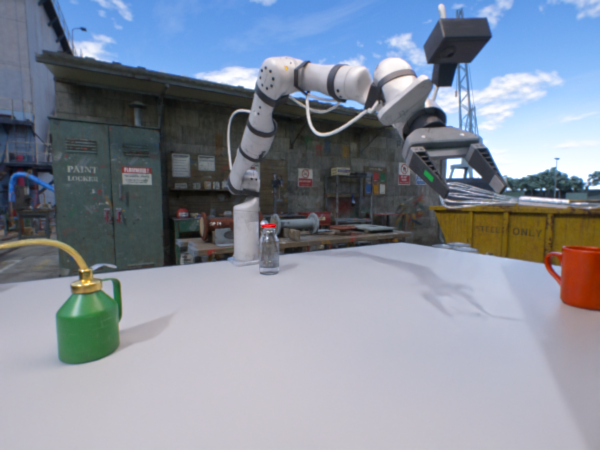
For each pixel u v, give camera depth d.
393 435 0.298
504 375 0.399
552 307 0.650
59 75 3.306
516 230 4.500
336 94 0.684
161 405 0.343
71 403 0.347
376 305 0.665
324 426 0.310
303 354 0.455
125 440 0.293
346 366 0.422
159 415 0.327
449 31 0.380
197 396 0.358
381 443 0.288
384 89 0.567
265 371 0.410
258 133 0.879
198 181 4.207
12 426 0.312
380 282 0.851
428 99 0.497
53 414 0.329
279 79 0.747
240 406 0.341
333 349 0.470
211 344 0.488
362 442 0.290
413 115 0.519
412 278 0.893
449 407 0.338
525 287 0.798
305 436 0.297
